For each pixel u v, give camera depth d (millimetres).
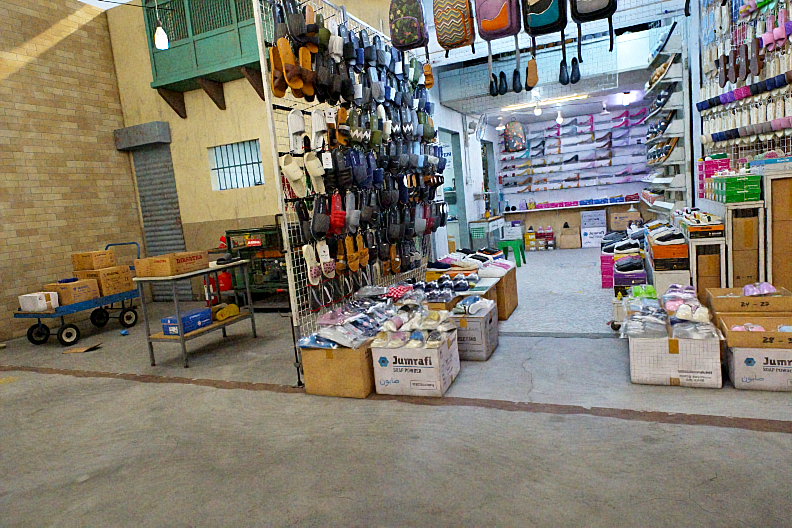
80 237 6757
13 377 4314
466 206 7382
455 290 4037
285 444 2572
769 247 3319
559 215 9384
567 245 9078
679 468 2023
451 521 1835
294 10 3176
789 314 2939
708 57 4315
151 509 2106
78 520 2079
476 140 8066
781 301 2982
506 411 2699
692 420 2401
